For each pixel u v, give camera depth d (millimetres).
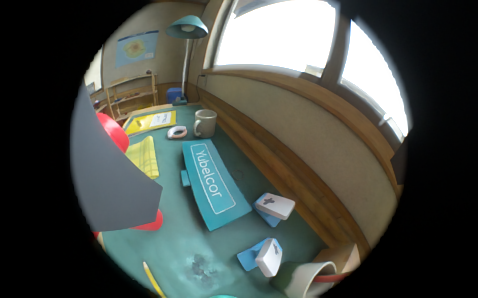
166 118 341
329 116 134
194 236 104
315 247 90
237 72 305
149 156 180
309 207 185
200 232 114
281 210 125
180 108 481
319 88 126
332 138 139
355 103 85
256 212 170
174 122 332
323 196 164
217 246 101
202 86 675
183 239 93
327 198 150
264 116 283
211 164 203
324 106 132
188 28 116
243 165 269
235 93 365
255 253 92
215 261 76
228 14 234
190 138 301
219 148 299
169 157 218
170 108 459
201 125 282
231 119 402
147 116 321
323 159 164
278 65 236
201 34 178
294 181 223
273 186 233
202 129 292
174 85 1165
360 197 72
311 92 144
